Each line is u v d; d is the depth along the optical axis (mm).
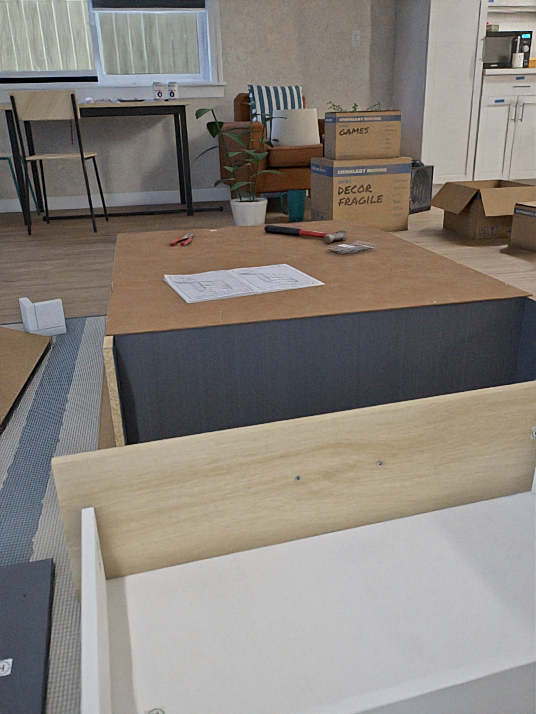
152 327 1033
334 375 1124
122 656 727
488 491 981
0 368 1548
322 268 1397
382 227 3433
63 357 1727
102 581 775
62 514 783
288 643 739
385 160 3300
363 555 876
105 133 4690
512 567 848
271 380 1101
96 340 1854
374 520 937
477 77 4510
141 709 663
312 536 914
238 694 677
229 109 4811
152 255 1593
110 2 4417
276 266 1420
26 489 1105
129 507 807
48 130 4603
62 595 853
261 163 4004
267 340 1071
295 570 852
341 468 880
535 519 942
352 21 4765
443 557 869
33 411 1406
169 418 1086
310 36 4742
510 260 2699
